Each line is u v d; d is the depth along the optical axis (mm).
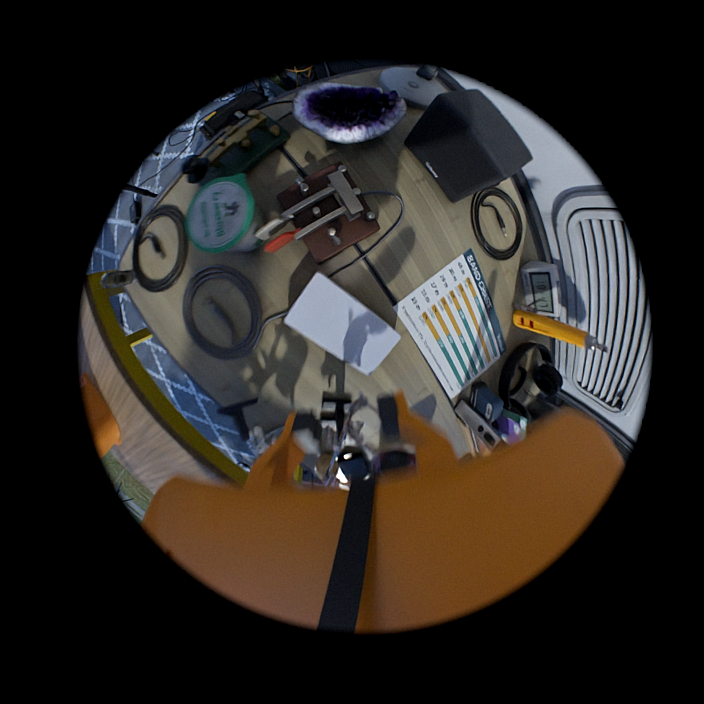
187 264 163
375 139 151
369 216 165
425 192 186
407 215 195
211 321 194
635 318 113
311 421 92
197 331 193
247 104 174
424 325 249
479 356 290
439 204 194
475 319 262
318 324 198
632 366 138
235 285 185
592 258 162
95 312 107
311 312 192
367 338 214
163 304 170
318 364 242
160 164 369
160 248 144
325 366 245
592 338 140
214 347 204
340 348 212
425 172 176
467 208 200
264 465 66
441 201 193
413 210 193
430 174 173
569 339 175
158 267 151
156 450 202
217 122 177
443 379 291
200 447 245
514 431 272
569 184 123
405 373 273
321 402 264
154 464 212
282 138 125
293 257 191
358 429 186
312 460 308
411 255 213
